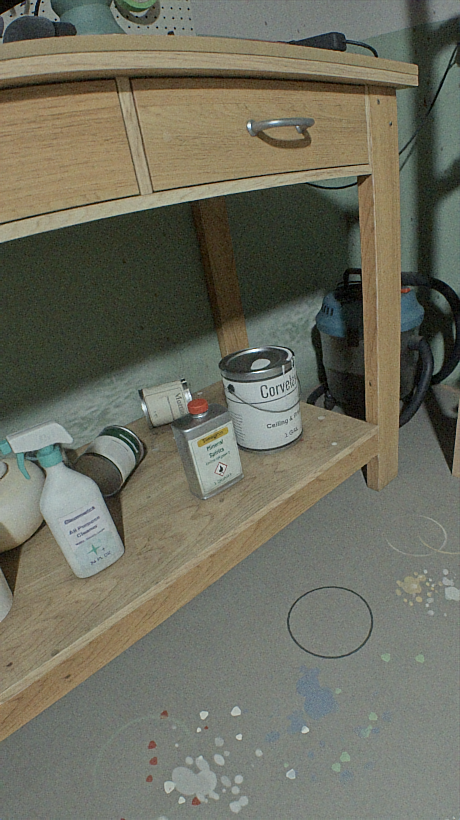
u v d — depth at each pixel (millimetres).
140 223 1081
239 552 831
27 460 867
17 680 584
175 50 438
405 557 952
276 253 1415
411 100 1219
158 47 424
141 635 722
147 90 462
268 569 976
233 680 766
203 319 1303
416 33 1101
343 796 587
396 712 680
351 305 1269
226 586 951
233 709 720
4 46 328
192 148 525
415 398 1301
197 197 554
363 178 781
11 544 790
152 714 728
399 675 732
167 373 1276
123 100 450
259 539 861
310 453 978
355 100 680
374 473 1128
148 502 903
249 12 1062
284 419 966
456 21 1011
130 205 499
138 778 639
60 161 430
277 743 665
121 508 898
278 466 951
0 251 887
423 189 1336
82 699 763
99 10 455
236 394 935
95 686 783
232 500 871
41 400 1052
